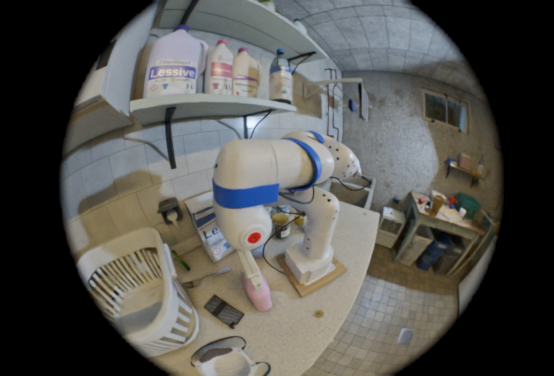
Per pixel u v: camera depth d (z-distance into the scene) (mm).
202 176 479
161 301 192
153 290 213
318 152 202
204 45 230
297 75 743
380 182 1500
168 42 123
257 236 173
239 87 392
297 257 363
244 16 213
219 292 299
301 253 375
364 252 438
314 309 260
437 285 485
